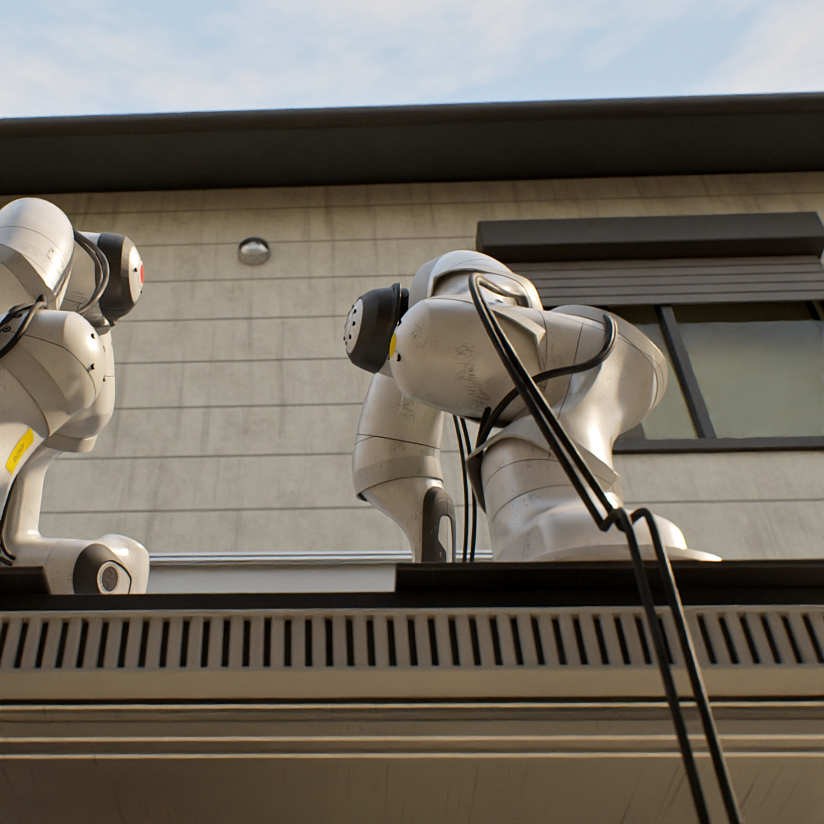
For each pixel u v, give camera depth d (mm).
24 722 709
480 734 692
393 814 841
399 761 712
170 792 822
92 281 1363
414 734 693
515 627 701
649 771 788
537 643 693
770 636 690
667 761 706
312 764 716
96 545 1479
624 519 704
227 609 764
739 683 681
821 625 691
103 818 853
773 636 688
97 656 696
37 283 1183
